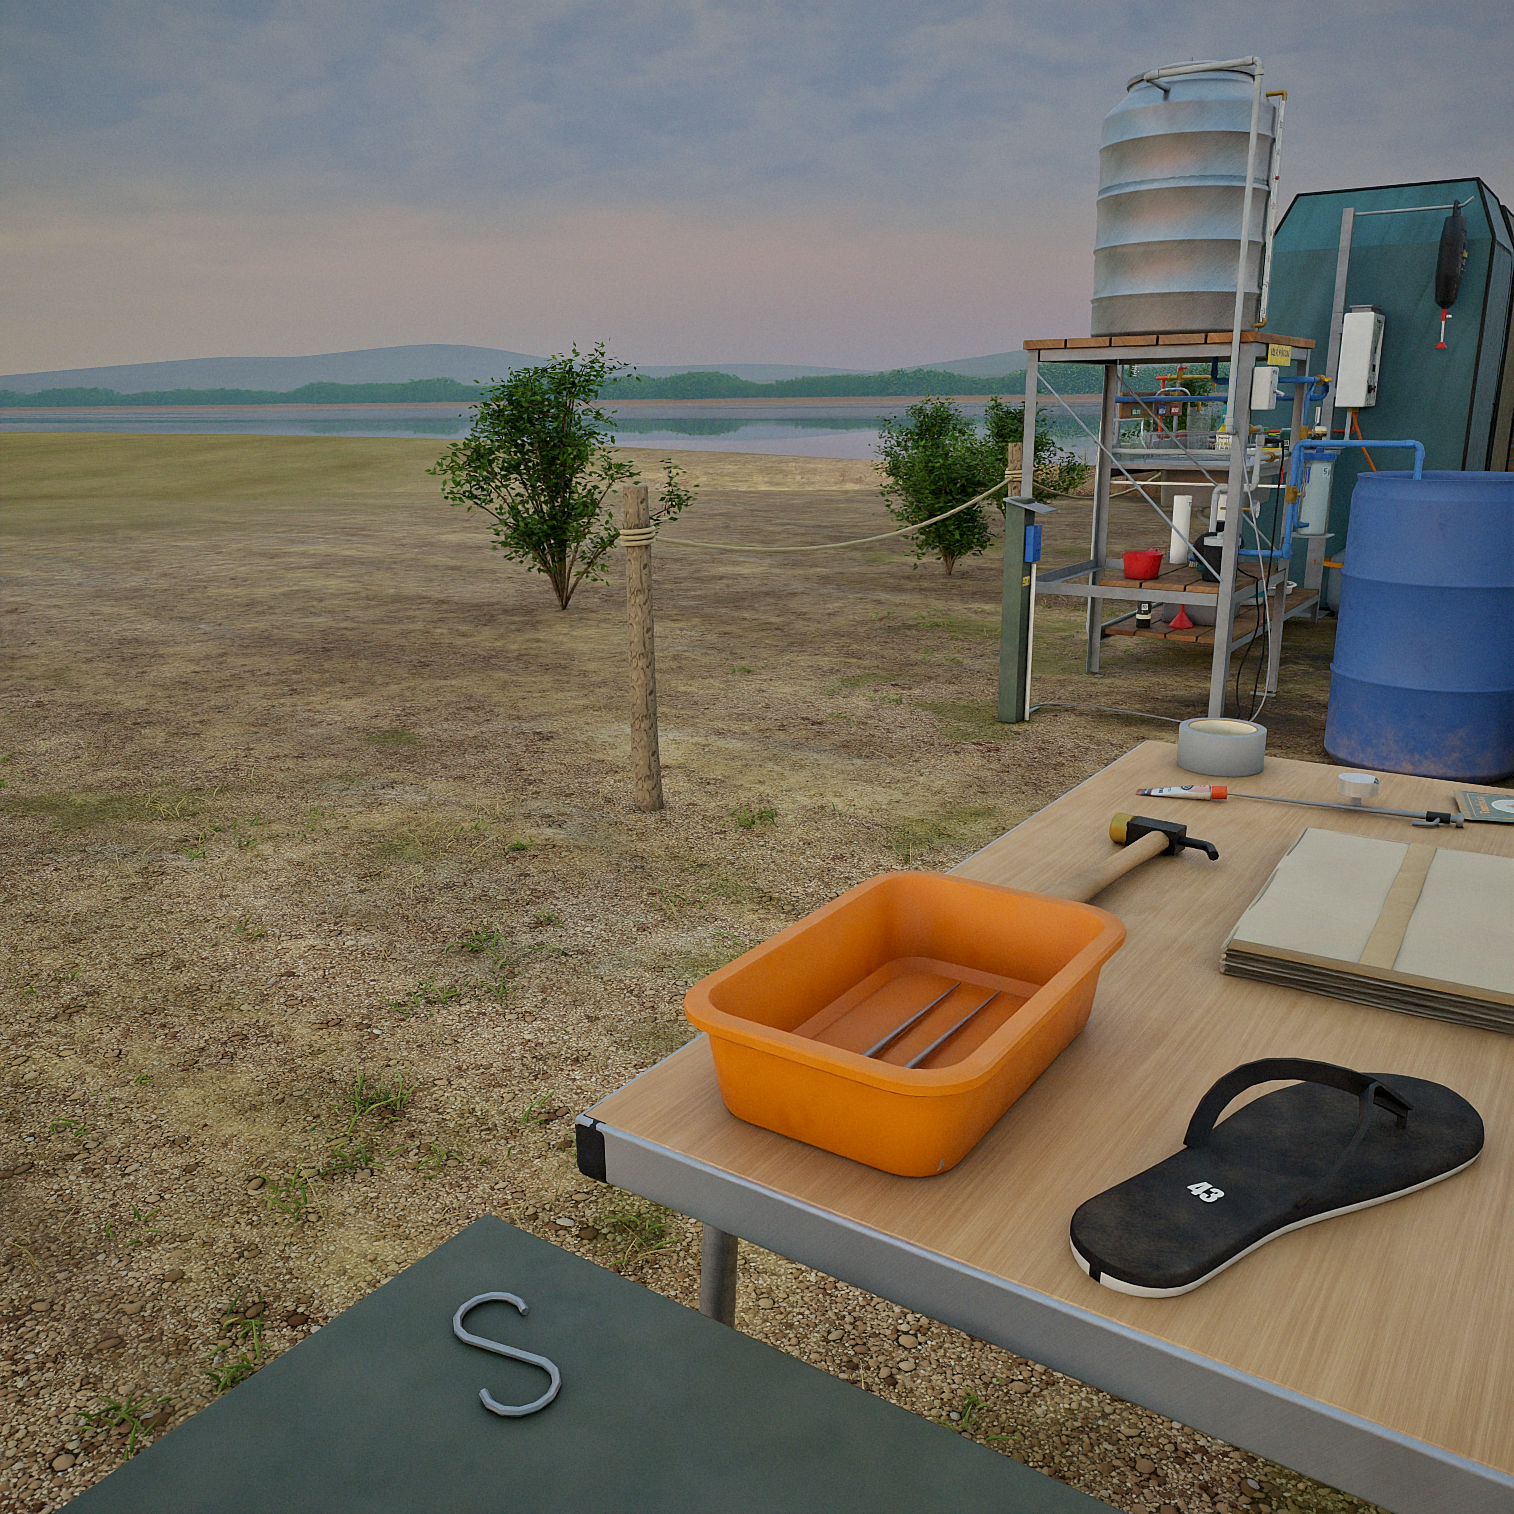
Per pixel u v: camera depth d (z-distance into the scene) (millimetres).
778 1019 909
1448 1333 638
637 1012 2553
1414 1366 617
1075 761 4283
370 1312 692
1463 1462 562
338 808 3869
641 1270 1793
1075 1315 657
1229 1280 678
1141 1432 1503
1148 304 4497
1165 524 12238
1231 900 1189
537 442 7152
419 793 4010
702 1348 663
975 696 5237
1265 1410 609
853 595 7991
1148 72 4160
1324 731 4630
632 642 3694
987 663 5888
